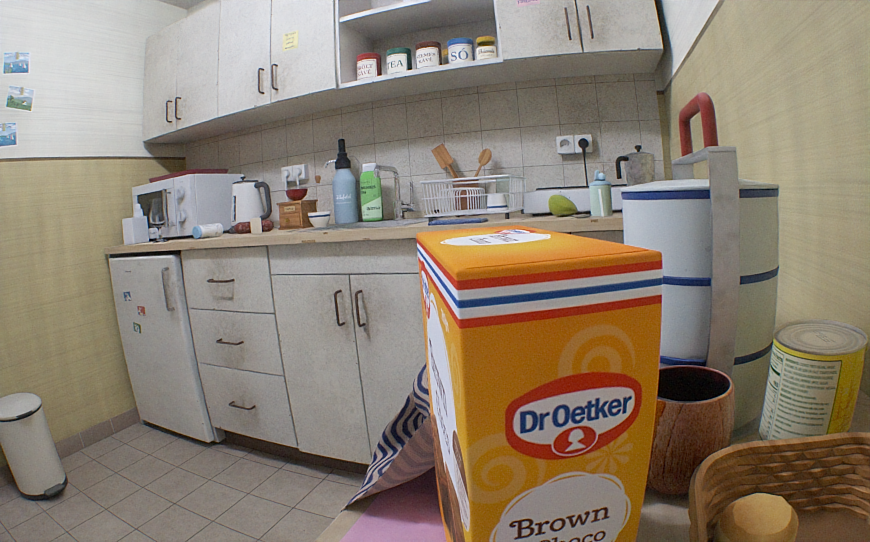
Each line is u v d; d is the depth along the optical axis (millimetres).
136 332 1778
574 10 1316
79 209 1689
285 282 1478
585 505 131
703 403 236
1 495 1048
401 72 1548
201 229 1639
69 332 1608
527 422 125
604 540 134
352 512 280
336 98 1783
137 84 1971
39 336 1450
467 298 120
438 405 211
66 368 1568
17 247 1368
